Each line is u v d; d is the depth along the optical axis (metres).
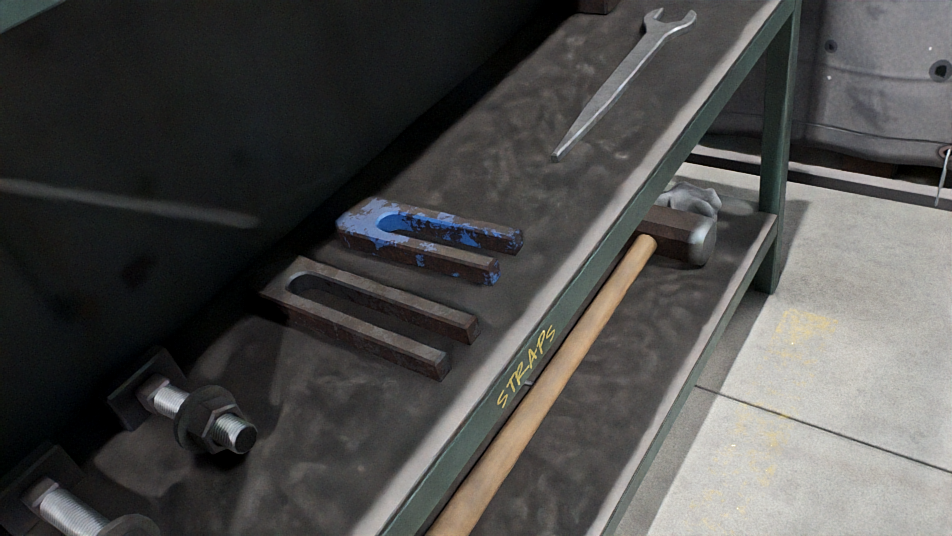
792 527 0.927
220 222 0.635
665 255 1.069
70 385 0.560
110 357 0.582
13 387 0.526
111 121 0.538
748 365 1.120
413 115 0.806
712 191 1.142
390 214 0.658
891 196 1.255
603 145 0.711
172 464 0.517
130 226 0.569
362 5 0.708
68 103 0.511
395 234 0.632
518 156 0.723
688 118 0.719
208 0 0.578
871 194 1.272
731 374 1.113
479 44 0.871
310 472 0.492
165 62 0.561
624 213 0.642
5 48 0.472
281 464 0.501
